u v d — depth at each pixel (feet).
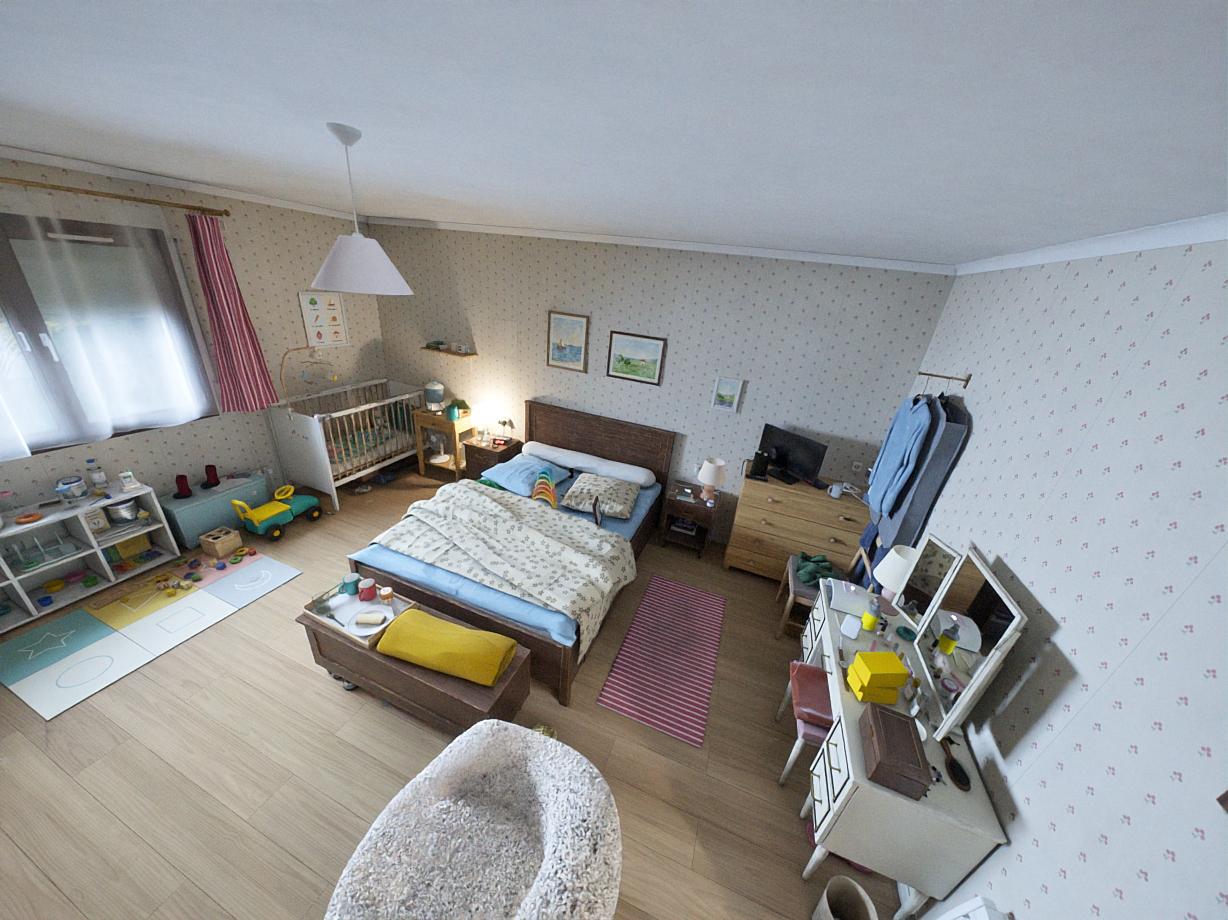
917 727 4.839
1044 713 3.880
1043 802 3.653
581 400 12.304
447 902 3.768
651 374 11.222
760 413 10.601
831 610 6.632
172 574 8.844
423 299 12.997
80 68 2.951
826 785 4.954
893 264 8.500
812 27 1.682
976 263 7.255
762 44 1.839
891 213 4.636
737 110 2.535
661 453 11.827
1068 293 4.941
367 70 2.550
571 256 10.860
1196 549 2.959
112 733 5.933
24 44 2.617
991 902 3.692
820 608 7.109
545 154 3.959
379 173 5.758
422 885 3.832
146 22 2.208
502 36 2.016
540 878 3.180
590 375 11.906
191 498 9.498
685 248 9.802
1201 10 1.319
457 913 3.719
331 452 11.952
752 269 9.493
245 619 8.039
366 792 5.661
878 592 7.692
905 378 9.198
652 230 8.492
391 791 5.707
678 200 5.331
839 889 4.875
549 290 11.415
